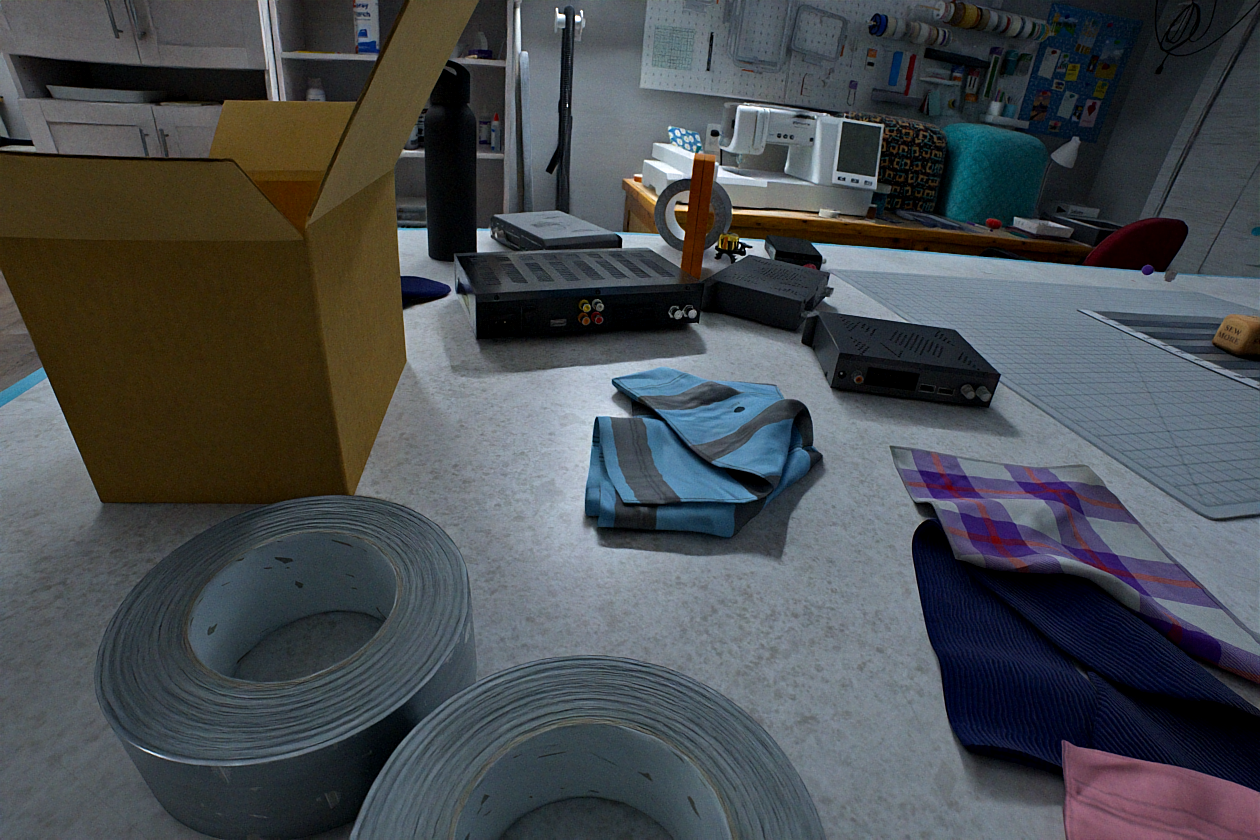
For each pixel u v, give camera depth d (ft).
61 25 5.370
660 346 1.921
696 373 1.766
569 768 0.638
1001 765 0.734
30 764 0.636
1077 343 2.353
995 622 0.950
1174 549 1.173
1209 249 8.218
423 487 1.187
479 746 0.566
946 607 0.977
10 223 0.759
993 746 0.721
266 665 0.786
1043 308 2.791
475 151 2.444
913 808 0.681
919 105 8.277
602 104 7.943
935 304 2.625
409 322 1.936
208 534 0.786
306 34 6.788
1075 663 0.892
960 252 7.577
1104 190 9.759
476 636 0.879
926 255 3.623
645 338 1.970
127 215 0.750
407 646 0.666
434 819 0.498
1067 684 0.807
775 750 0.588
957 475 1.373
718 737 0.598
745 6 7.581
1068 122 9.250
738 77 8.021
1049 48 8.587
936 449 1.485
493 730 0.584
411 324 1.922
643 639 0.903
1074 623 0.920
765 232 6.950
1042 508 1.204
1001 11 8.169
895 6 7.892
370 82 0.789
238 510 1.064
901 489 1.314
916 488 1.313
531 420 1.454
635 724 0.604
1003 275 3.392
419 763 0.544
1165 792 0.673
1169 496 1.361
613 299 1.909
